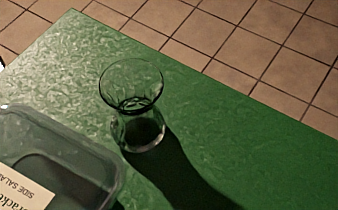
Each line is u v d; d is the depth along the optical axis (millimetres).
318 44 1717
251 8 1839
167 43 1742
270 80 1625
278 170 439
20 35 1783
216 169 441
